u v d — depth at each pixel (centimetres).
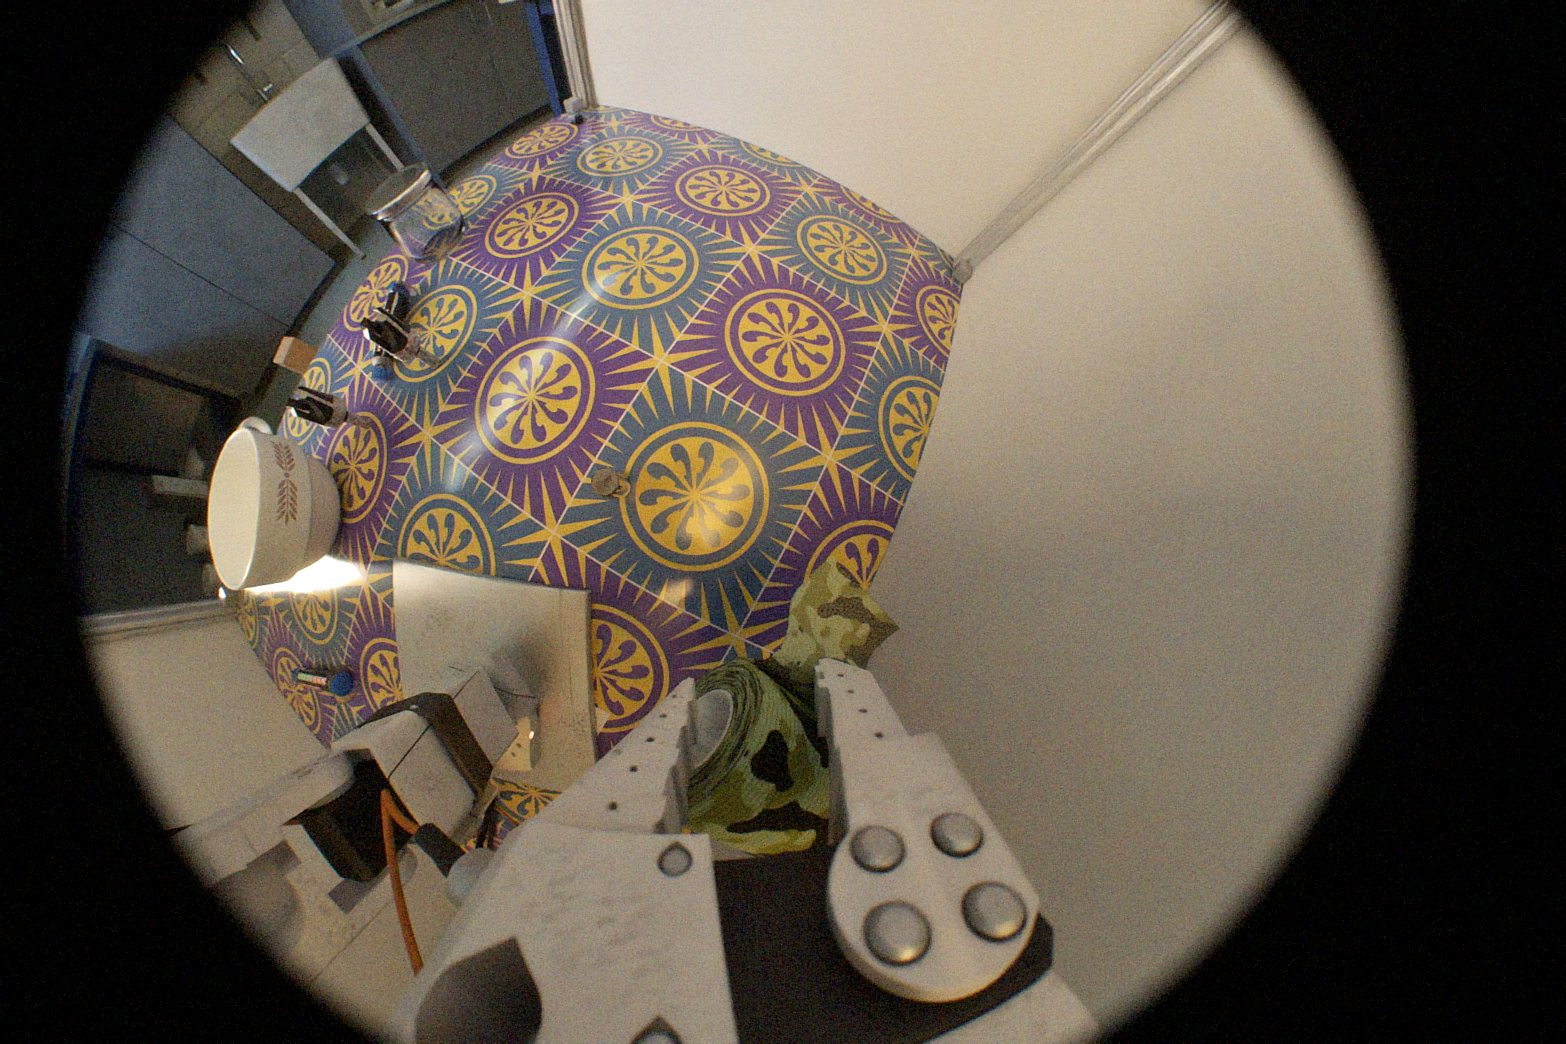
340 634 12.6
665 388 20.0
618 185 22.5
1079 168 10.7
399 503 15.7
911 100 15.0
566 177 21.9
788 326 22.2
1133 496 6.2
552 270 20.1
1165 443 5.4
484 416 17.8
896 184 23.6
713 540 19.0
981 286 22.9
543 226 20.7
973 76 10.5
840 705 6.1
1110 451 7.6
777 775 5.6
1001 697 7.6
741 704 7.3
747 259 22.7
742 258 22.7
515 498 17.4
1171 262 5.1
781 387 21.2
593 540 17.9
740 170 24.9
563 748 14.3
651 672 17.1
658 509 18.8
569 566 17.4
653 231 22.0
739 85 19.5
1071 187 12.0
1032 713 6.2
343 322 16.1
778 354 21.6
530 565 16.9
